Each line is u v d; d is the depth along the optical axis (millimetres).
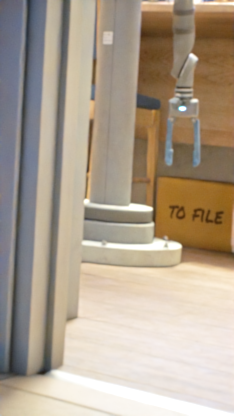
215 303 2306
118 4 3007
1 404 1256
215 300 2355
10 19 1402
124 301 2202
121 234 2956
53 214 1447
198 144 2997
